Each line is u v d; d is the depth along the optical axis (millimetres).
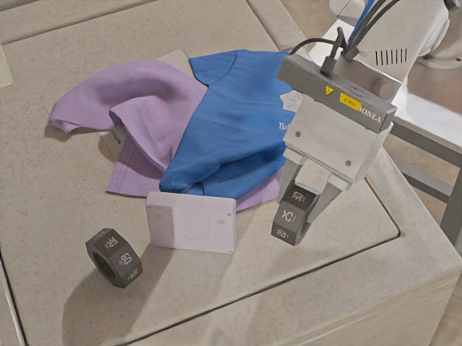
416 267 987
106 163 1089
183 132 1093
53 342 927
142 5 1289
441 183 1935
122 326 939
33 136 1119
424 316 1061
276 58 1201
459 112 1303
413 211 1039
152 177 1070
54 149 1105
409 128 1299
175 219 952
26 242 1011
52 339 929
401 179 1071
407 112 1303
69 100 1130
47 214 1038
